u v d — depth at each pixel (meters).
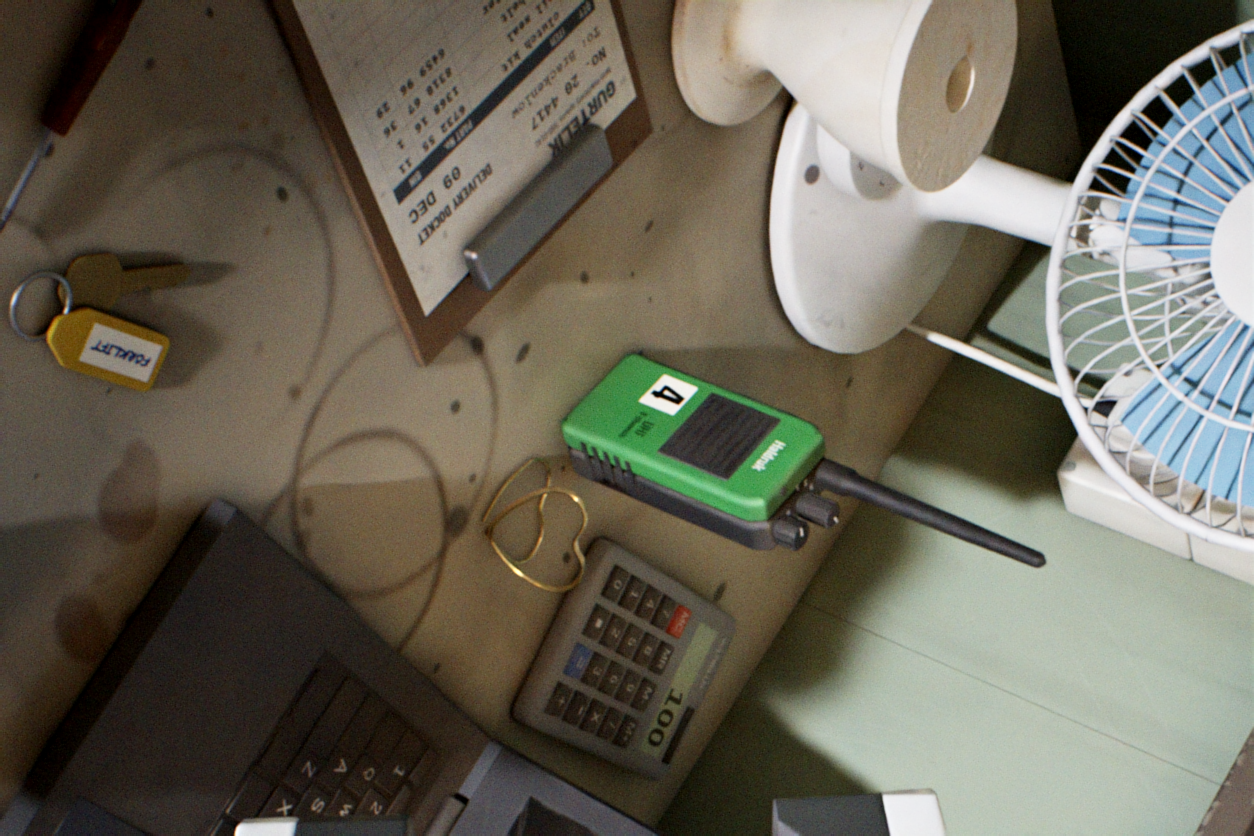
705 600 1.112
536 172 0.867
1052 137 1.288
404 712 0.913
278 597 0.811
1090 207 1.048
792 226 1.037
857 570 1.245
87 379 0.709
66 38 0.645
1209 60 1.239
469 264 0.847
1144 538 1.206
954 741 1.186
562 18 0.841
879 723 1.200
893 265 1.110
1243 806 1.064
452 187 0.825
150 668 0.765
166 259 0.718
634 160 0.929
